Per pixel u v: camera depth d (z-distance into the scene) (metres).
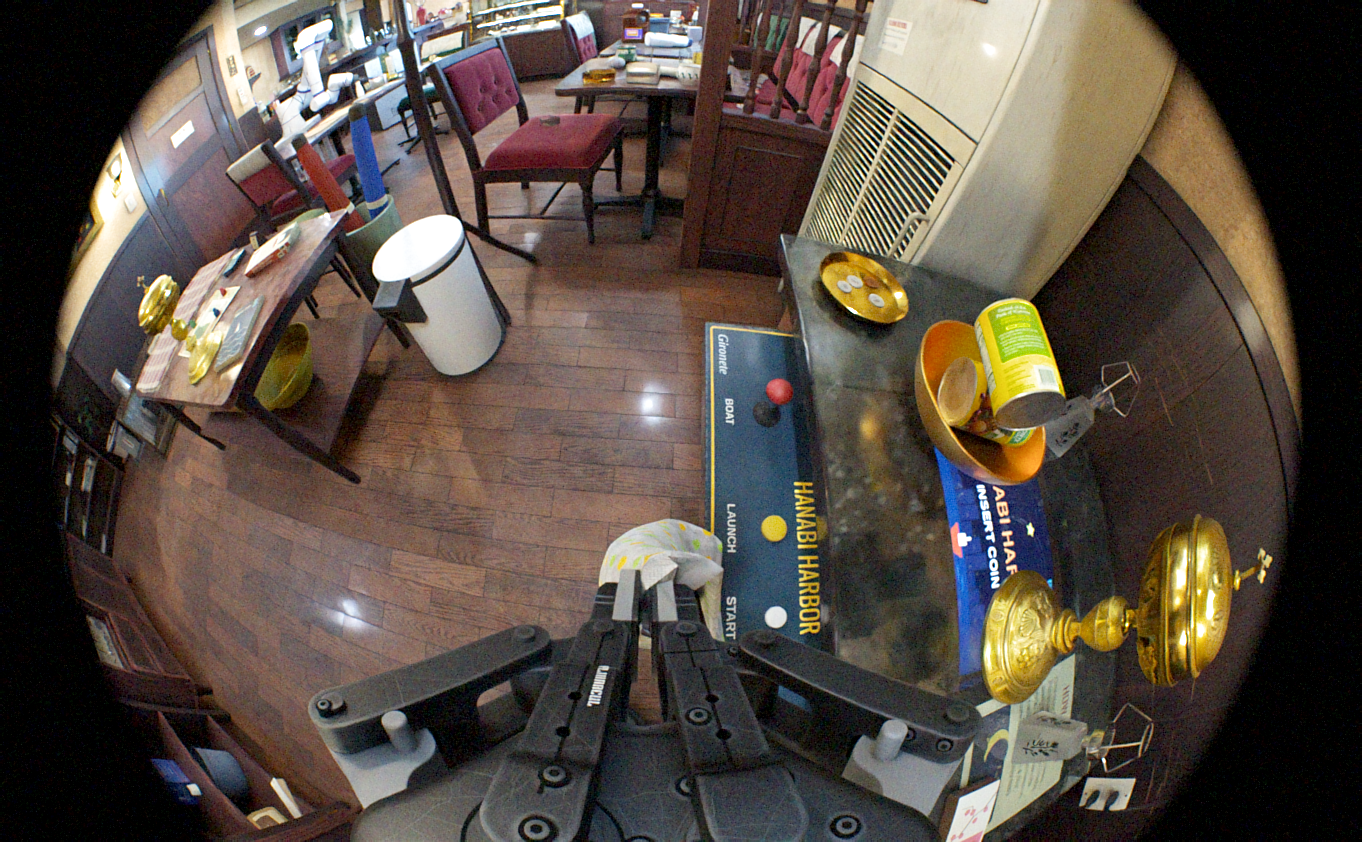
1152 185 0.153
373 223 0.846
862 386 0.391
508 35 2.157
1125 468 0.309
